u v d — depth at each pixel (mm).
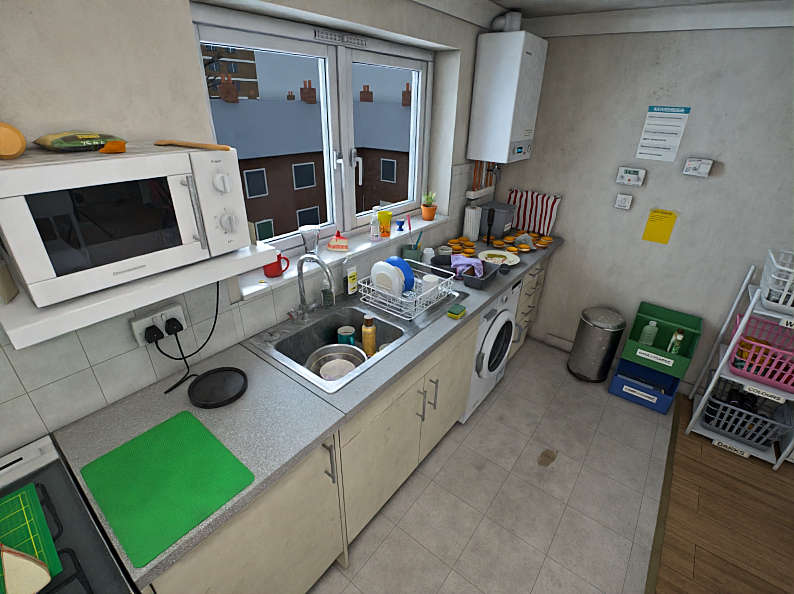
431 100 2249
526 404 2467
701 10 1850
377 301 1796
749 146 1954
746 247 2108
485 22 2139
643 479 1969
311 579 1348
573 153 2504
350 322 1757
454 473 1988
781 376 1934
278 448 1014
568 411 2416
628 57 2142
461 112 2241
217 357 1366
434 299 1829
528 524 1745
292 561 1212
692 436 2239
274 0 1176
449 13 1867
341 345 1563
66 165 639
